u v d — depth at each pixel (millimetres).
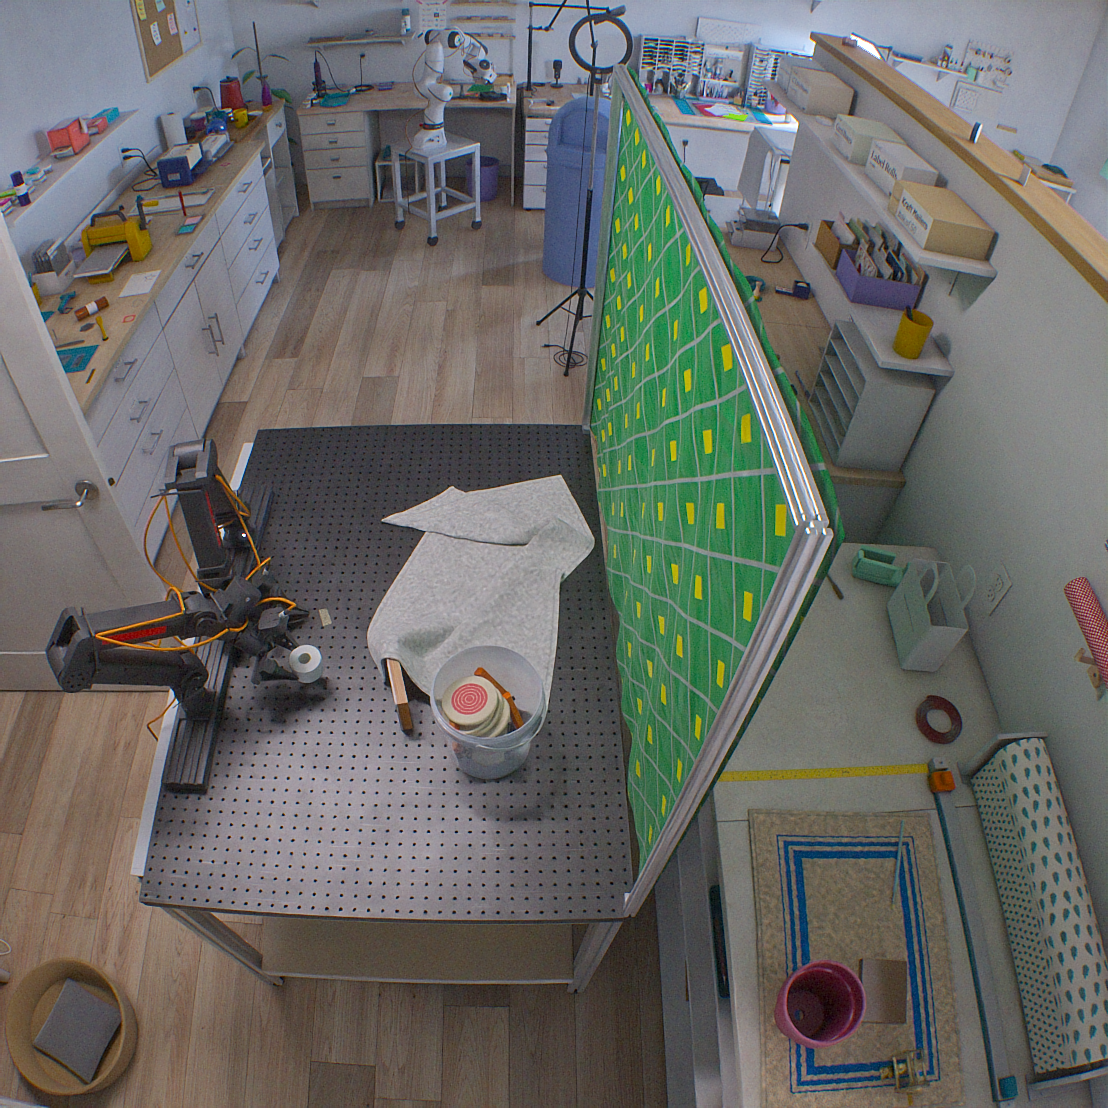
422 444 1995
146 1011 1925
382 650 1496
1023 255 1326
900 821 1382
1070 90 4098
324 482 1908
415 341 3780
